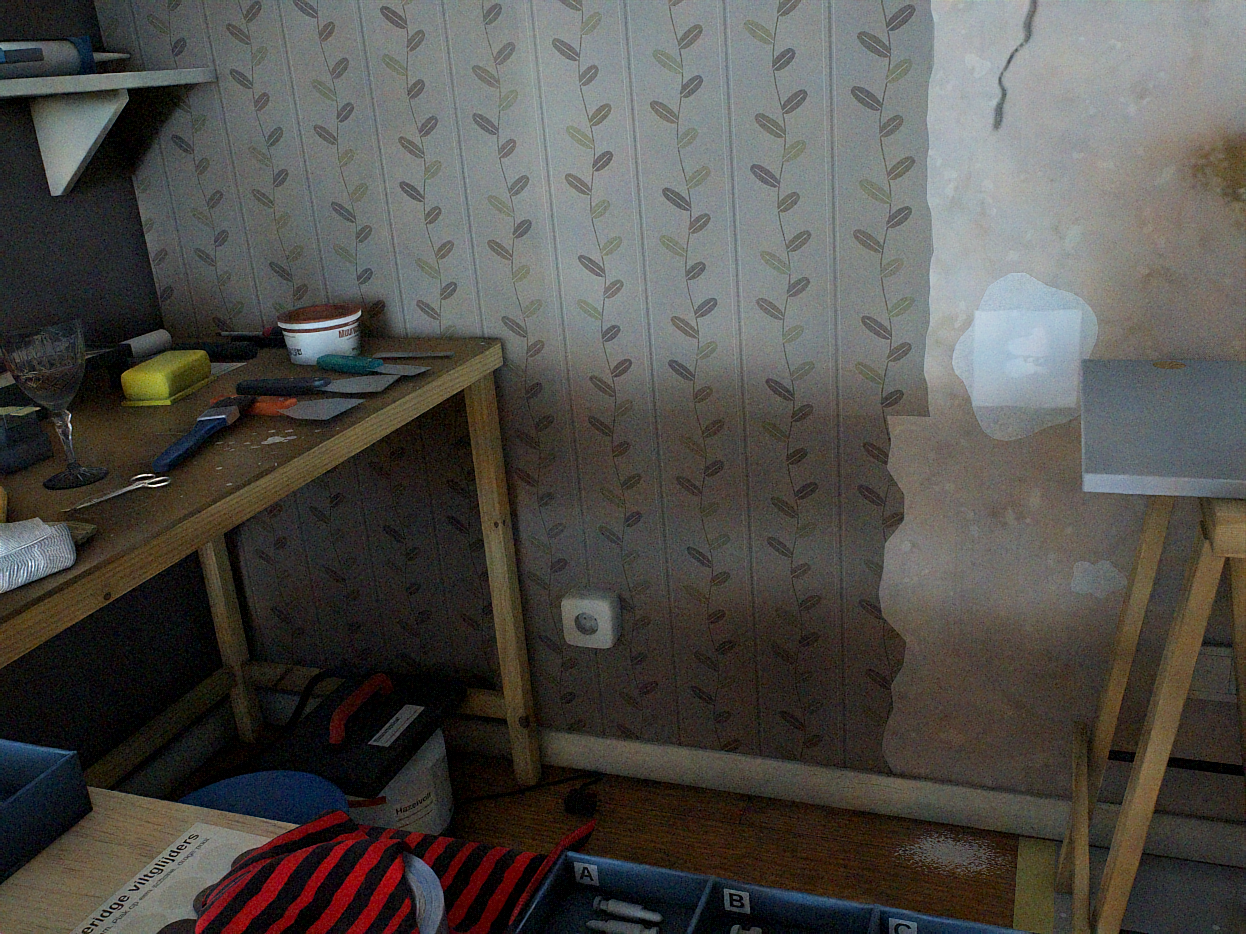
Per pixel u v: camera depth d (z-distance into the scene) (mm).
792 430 1613
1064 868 1561
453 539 1879
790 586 1696
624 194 1581
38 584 961
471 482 1829
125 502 1140
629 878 549
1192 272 1371
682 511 1716
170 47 1751
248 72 1719
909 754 1723
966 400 1515
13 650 918
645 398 1674
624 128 1549
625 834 1772
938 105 1406
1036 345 1460
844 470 1606
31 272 1684
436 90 1625
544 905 537
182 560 2002
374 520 1922
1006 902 1568
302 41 1671
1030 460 1513
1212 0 1273
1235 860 1592
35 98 1657
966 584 1601
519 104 1590
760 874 1661
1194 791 1588
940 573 1609
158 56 1764
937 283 1477
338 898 501
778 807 1804
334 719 1669
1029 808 1674
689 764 1858
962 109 1398
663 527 1736
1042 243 1418
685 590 1760
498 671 1940
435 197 1682
